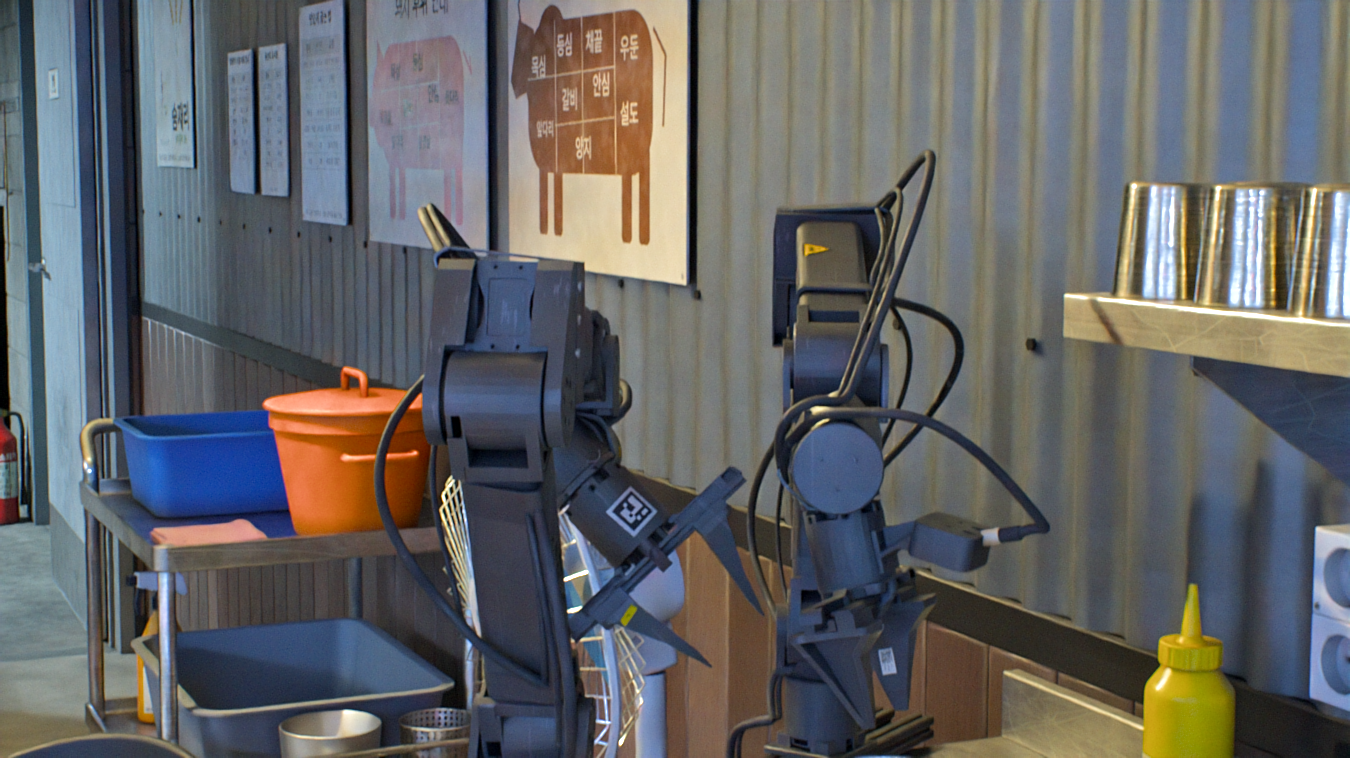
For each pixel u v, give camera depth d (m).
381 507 1.367
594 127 2.716
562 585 1.382
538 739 1.417
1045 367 1.838
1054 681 1.841
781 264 1.720
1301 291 1.263
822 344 1.484
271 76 4.233
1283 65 1.541
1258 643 1.593
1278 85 1.546
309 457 3.043
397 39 3.463
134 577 3.447
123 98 5.608
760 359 2.330
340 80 3.781
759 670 2.362
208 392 4.929
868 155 2.096
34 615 6.232
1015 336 1.894
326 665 3.505
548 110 2.861
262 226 4.386
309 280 4.107
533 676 1.376
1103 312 1.415
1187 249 1.400
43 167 6.447
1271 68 1.557
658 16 2.520
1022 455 1.895
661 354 2.595
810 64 2.213
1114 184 1.746
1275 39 1.549
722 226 2.432
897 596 1.535
